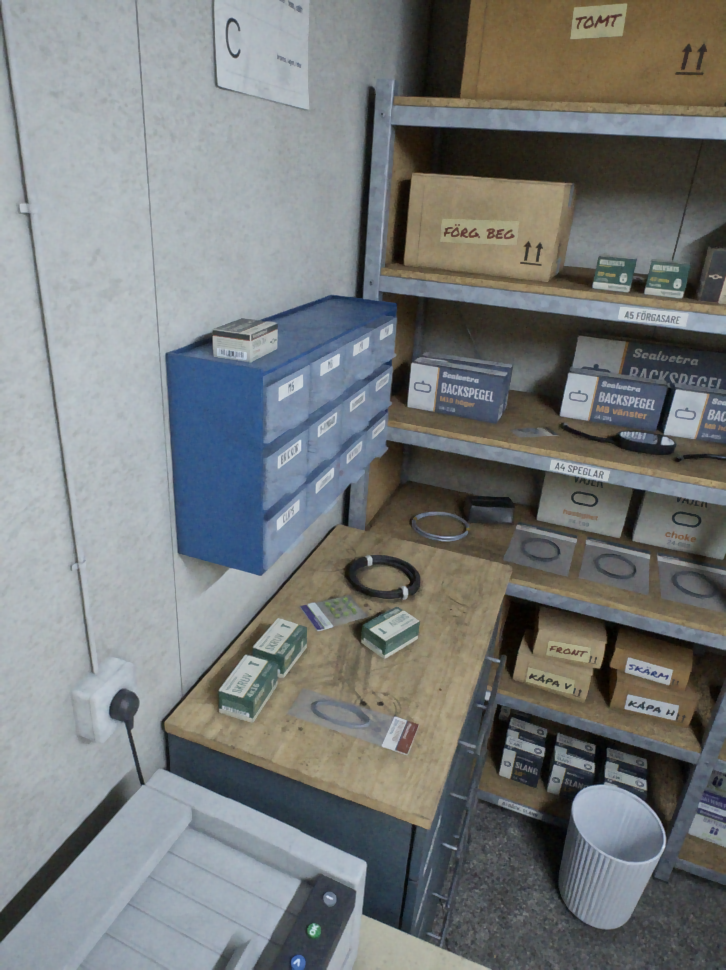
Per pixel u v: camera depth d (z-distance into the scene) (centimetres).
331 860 87.1
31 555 77.8
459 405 169.9
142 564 99.3
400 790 102.4
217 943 81.3
